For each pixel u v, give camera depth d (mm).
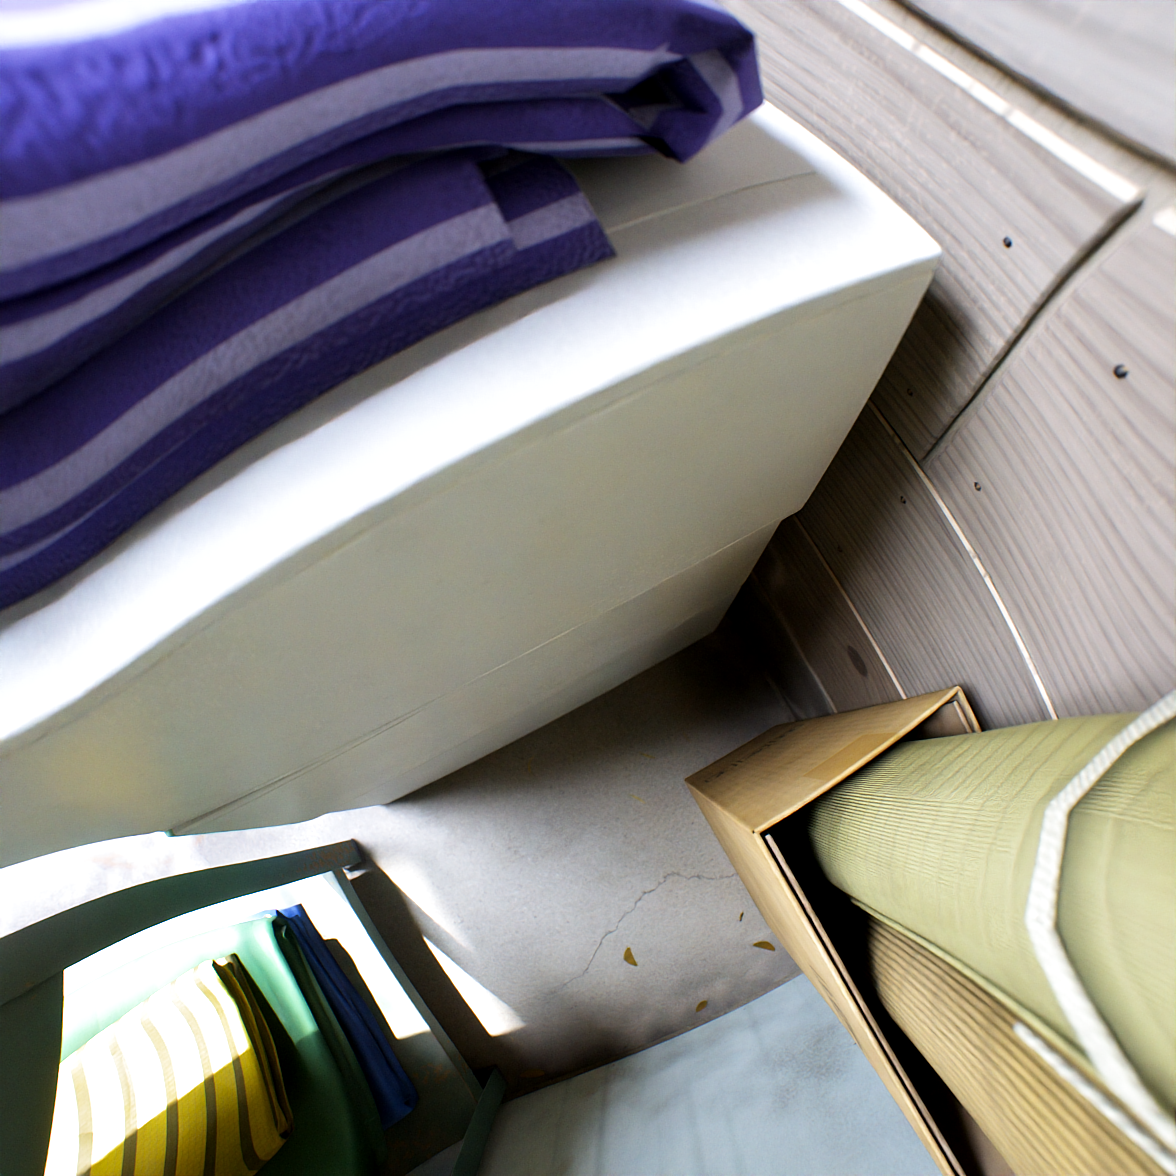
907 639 380
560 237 146
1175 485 137
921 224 185
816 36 167
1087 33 114
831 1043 454
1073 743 133
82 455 117
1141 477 146
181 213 89
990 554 254
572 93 112
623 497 210
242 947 538
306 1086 497
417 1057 571
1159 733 108
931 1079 272
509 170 143
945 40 138
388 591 184
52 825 210
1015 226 145
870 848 224
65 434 114
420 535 163
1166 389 129
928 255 150
